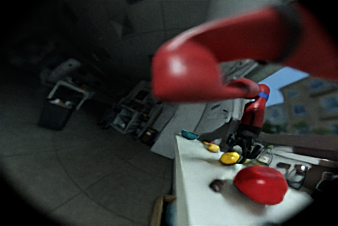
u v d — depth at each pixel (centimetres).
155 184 31.7
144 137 147.1
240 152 21.4
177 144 24.8
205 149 26.8
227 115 54.5
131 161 61.2
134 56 129.5
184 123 130.7
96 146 55.2
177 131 125.6
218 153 23.2
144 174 44.3
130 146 100.6
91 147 47.9
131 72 228.8
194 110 139.4
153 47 90.2
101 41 70.7
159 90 5.7
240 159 8.9
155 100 224.1
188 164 10.5
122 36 62.4
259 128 9.6
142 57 128.7
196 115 134.8
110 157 50.8
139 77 254.4
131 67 190.6
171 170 65.1
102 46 90.9
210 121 87.8
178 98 5.7
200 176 6.2
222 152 26.2
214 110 93.5
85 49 96.3
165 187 29.2
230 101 63.0
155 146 116.1
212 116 89.7
